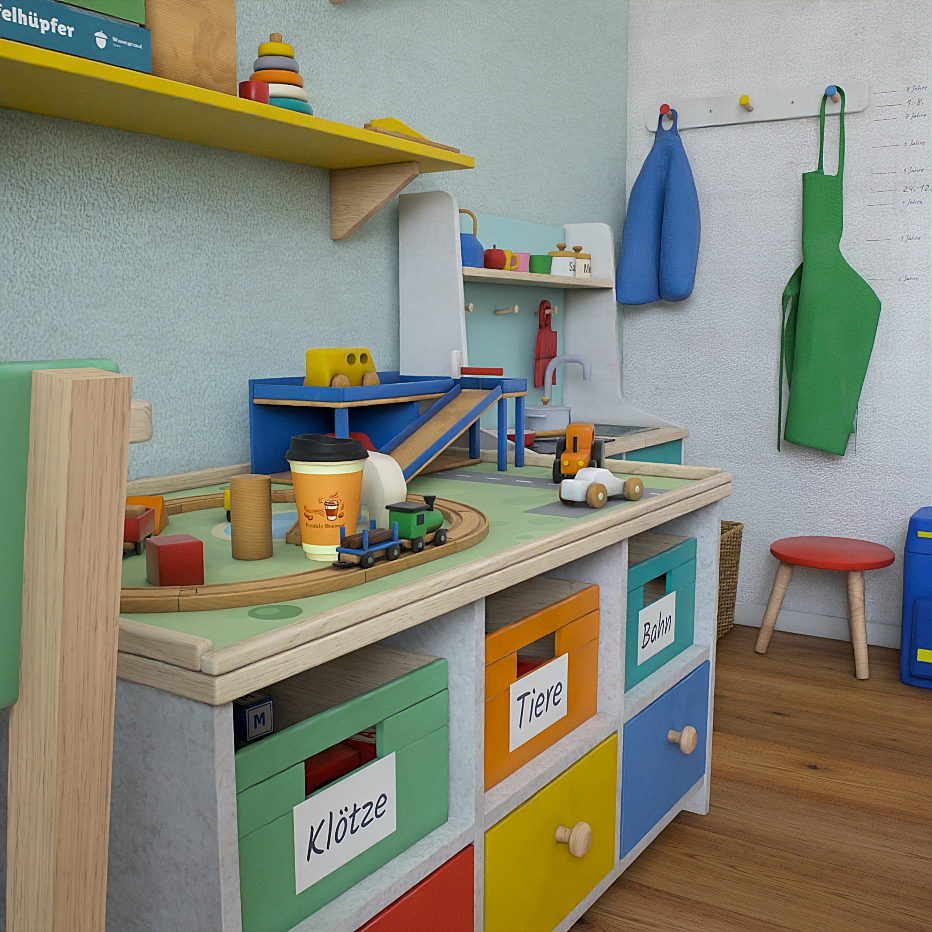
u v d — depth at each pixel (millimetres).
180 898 713
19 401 361
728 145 2466
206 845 690
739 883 1363
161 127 1297
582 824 1112
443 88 1912
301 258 1622
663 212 2509
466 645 957
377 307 1796
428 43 1862
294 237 1605
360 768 864
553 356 2263
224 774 682
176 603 803
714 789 1648
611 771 1240
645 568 1349
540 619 1109
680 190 2453
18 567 376
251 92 1274
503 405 1585
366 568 907
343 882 847
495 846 1010
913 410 2305
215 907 693
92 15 1034
